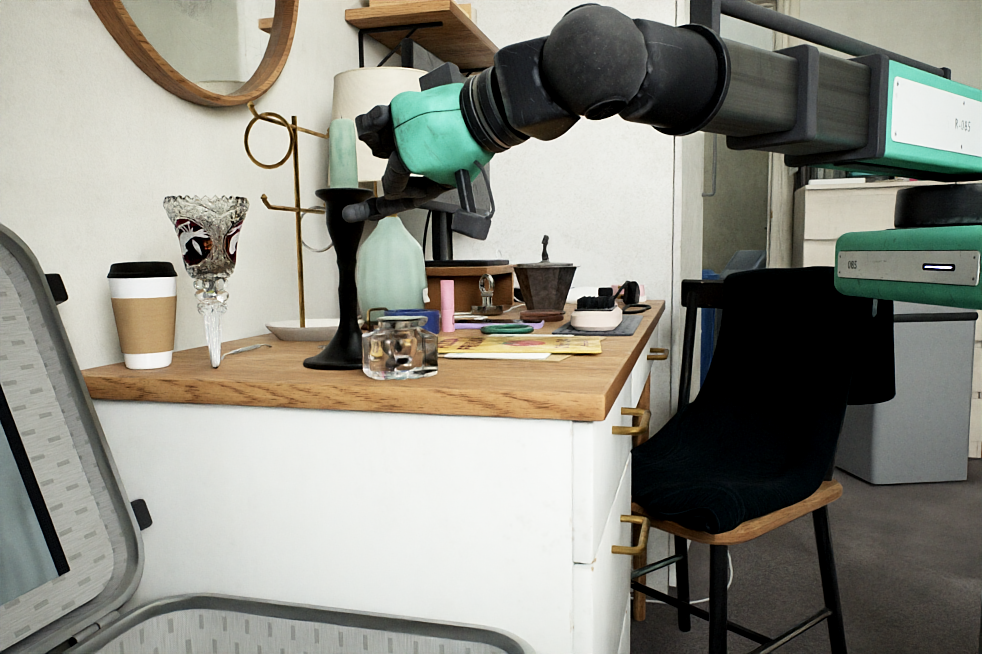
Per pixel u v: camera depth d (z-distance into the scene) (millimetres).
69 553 636
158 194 936
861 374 1428
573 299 1656
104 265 852
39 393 661
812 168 3353
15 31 737
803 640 1700
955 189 919
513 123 544
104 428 765
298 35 1256
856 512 2516
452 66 604
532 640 669
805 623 1354
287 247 1232
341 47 1407
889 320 1387
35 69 760
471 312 1394
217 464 734
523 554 663
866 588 1955
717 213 5898
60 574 620
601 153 1857
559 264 1361
